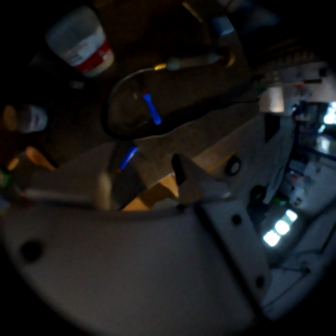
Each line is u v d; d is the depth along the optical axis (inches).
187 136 10.66
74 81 3.75
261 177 95.99
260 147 68.73
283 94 16.54
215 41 5.62
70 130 6.54
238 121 11.58
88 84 5.34
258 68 8.90
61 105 5.09
